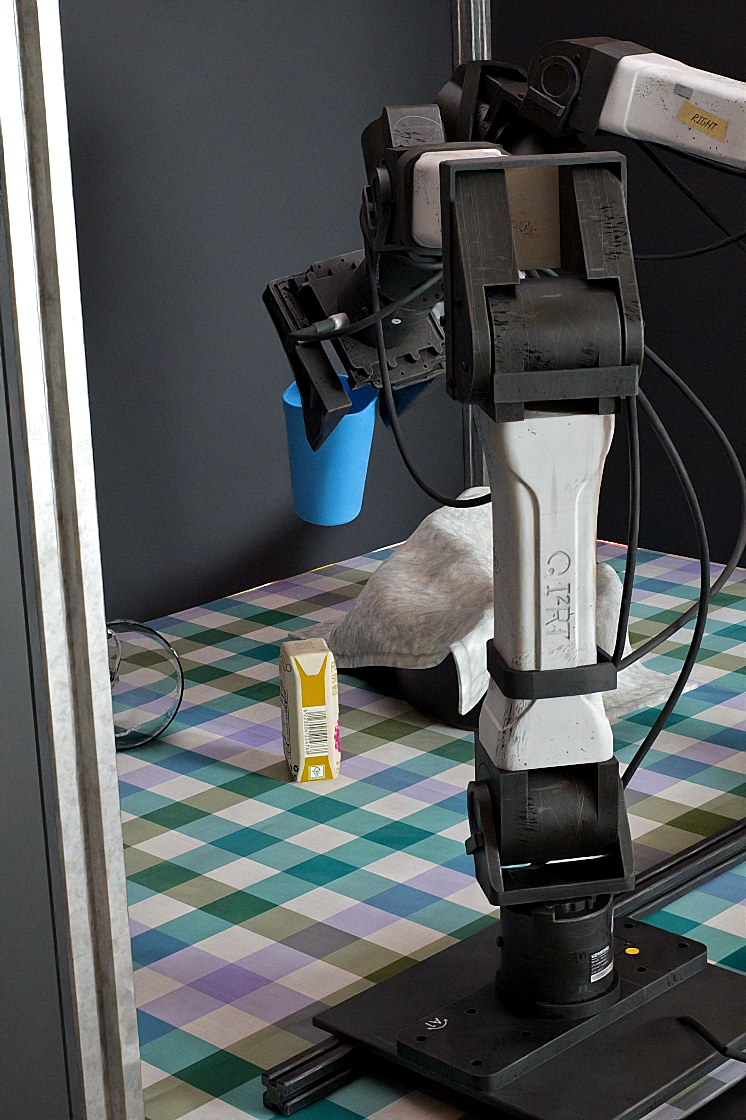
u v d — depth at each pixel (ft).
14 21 2.231
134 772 5.263
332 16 6.681
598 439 3.462
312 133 6.701
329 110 6.739
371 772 5.199
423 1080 3.722
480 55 7.105
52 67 2.276
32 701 2.403
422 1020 3.693
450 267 3.446
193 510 6.593
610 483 7.169
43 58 2.265
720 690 5.690
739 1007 3.759
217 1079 3.754
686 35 6.543
